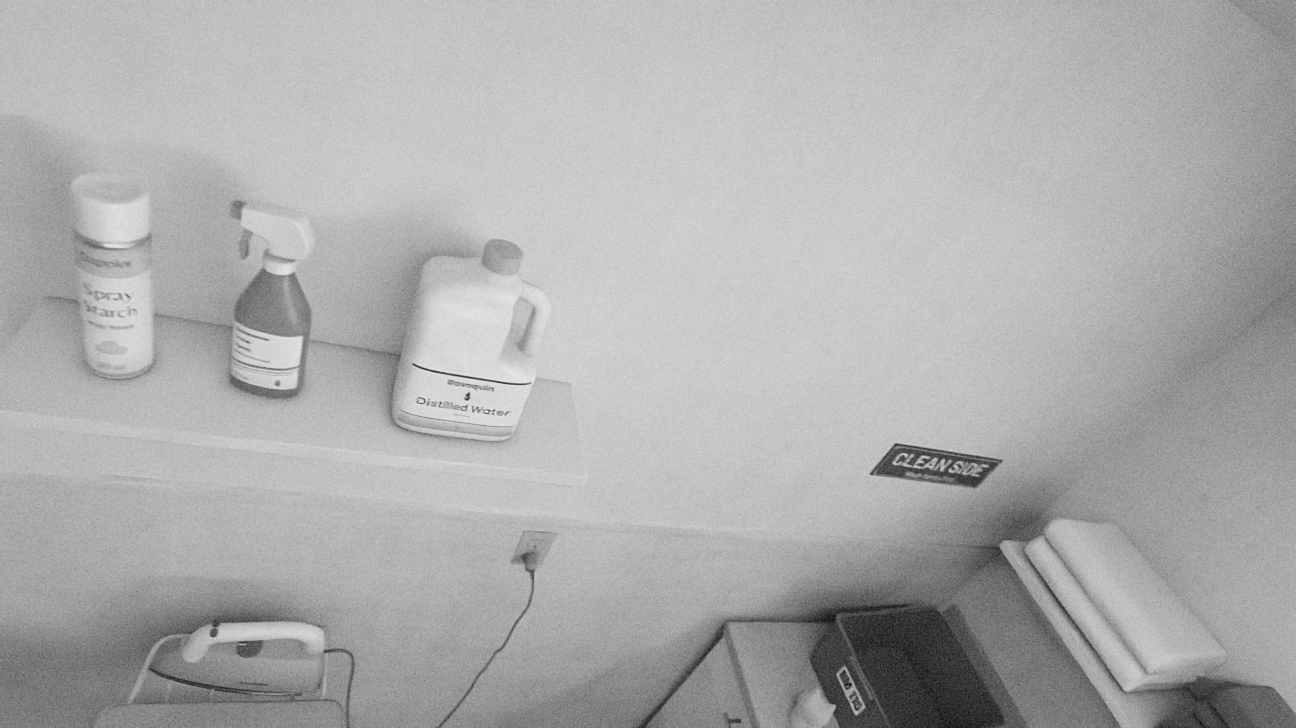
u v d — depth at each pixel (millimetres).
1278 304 1375
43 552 1094
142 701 1435
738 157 908
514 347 895
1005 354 1302
